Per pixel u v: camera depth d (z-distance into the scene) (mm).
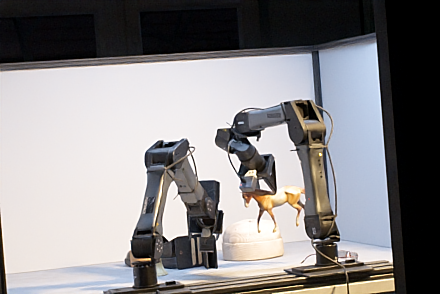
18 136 4042
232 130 3502
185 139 3304
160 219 3162
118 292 3062
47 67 4072
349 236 4246
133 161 4169
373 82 3963
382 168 3954
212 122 4259
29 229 4055
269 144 4328
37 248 4064
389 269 3256
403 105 1959
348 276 3218
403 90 1959
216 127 4264
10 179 4034
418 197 1969
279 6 7335
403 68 1959
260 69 4316
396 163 1957
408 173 1963
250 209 4306
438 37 1981
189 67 4231
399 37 1957
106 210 4139
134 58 4152
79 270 3985
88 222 4119
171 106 4211
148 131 4185
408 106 1963
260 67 4316
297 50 4339
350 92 4138
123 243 4159
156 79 4194
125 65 4158
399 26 1957
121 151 4155
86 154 4116
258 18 7450
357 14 7516
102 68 4132
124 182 4159
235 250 3897
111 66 4142
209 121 4256
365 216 4108
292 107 3278
